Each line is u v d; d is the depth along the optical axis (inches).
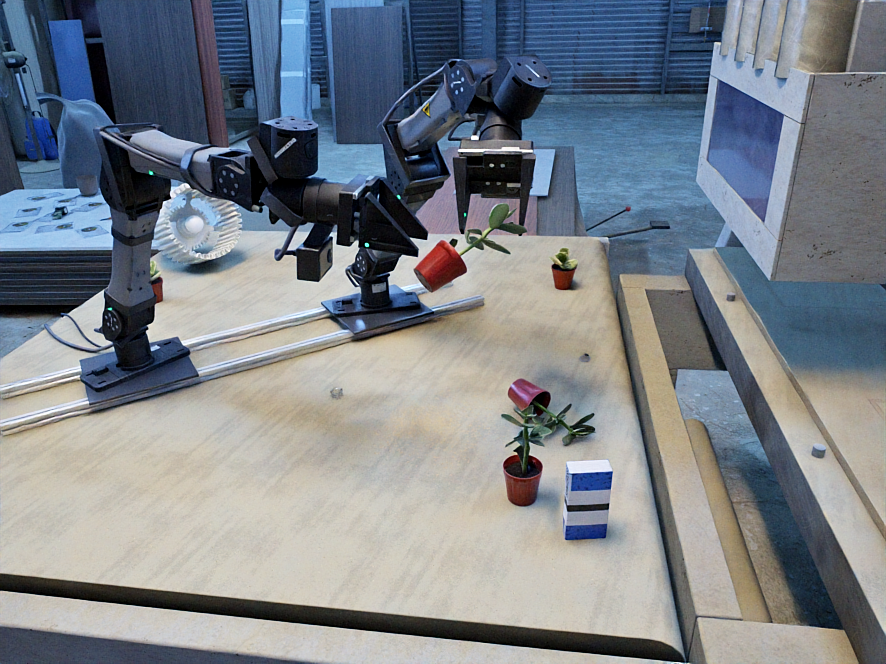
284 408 47.09
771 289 62.60
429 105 43.04
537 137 314.66
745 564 54.53
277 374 51.38
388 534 35.80
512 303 61.72
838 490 38.70
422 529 36.06
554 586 32.33
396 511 37.38
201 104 296.03
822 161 40.42
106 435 44.77
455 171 36.53
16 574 33.99
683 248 176.45
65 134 234.45
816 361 50.51
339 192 33.73
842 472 40.11
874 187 40.63
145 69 294.18
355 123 310.33
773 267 43.66
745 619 49.92
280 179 35.36
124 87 298.36
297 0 292.86
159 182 42.47
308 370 51.79
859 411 44.48
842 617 34.30
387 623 31.53
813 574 78.14
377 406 46.97
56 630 31.74
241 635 31.20
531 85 35.76
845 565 34.24
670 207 209.38
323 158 287.71
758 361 52.22
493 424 44.60
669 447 48.22
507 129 37.62
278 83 314.94
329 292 65.29
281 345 55.64
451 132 39.26
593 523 34.58
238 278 69.30
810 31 40.22
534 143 302.55
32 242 142.71
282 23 290.56
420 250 75.16
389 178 48.27
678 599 39.66
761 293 61.88
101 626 31.85
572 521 34.47
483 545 34.88
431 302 62.46
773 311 58.42
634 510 36.91
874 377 48.22
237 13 411.67
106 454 42.87
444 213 133.28
